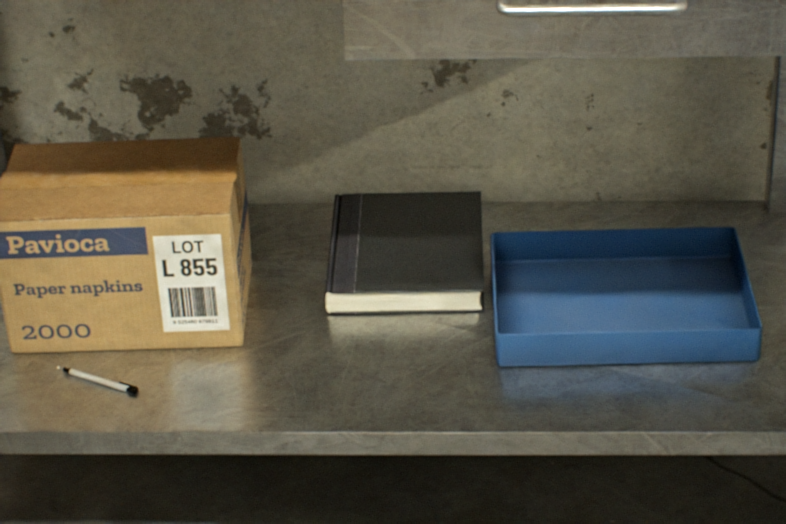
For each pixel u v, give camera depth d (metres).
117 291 2.421
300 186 2.795
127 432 2.322
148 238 2.382
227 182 2.428
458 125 2.730
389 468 2.608
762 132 2.712
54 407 2.370
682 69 2.667
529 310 2.512
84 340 2.462
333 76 2.699
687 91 2.684
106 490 2.589
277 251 2.667
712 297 2.522
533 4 1.969
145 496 2.575
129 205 2.387
